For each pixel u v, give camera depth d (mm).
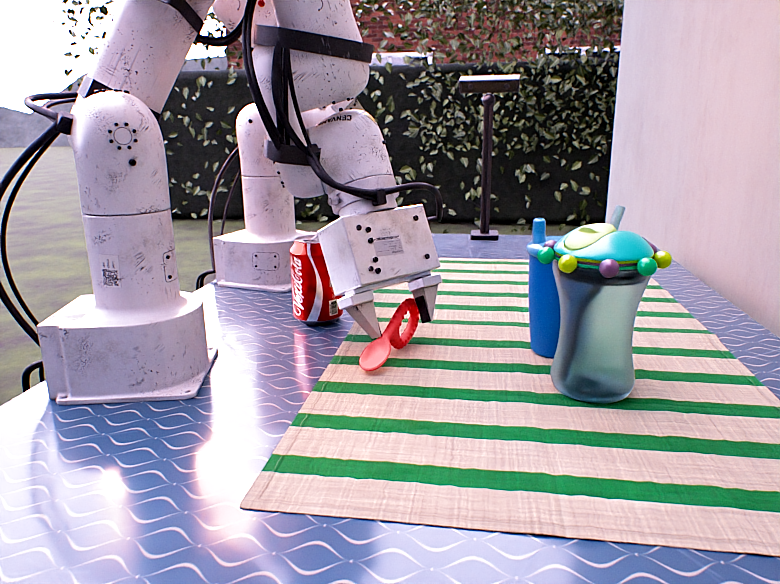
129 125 534
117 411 554
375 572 352
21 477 452
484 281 981
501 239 1329
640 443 487
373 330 646
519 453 473
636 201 1776
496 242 1298
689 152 1318
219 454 480
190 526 395
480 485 433
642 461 461
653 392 575
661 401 554
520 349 686
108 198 544
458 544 375
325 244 663
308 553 369
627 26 1974
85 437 509
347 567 357
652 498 416
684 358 657
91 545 378
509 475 444
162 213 577
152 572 355
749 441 488
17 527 396
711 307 836
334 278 662
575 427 512
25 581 349
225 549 373
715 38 1186
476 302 868
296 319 807
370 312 644
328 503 415
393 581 345
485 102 1266
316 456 473
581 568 354
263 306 865
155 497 426
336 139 649
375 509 407
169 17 644
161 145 567
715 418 525
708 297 883
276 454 477
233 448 489
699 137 1258
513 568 354
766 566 353
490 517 398
